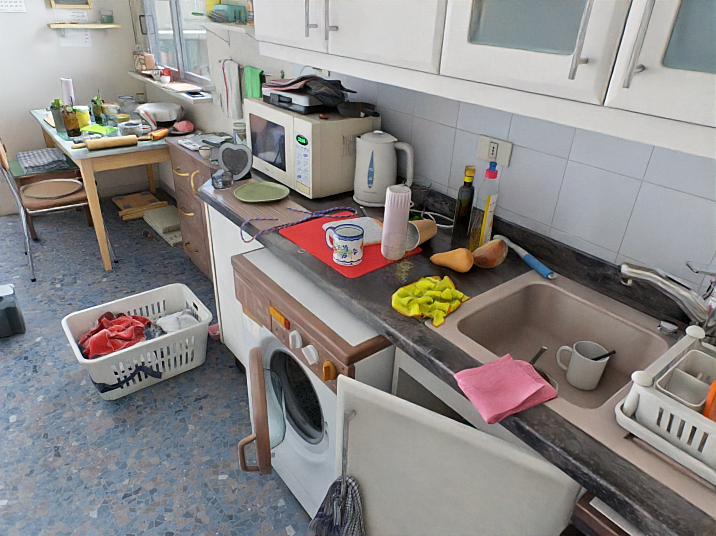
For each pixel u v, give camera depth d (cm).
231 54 269.0
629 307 125.0
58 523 163.2
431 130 170.1
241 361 211.1
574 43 91.5
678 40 78.7
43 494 172.1
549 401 94.3
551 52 95.3
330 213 171.3
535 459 89.3
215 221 189.3
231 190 186.1
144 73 352.1
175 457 187.9
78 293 283.5
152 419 203.8
